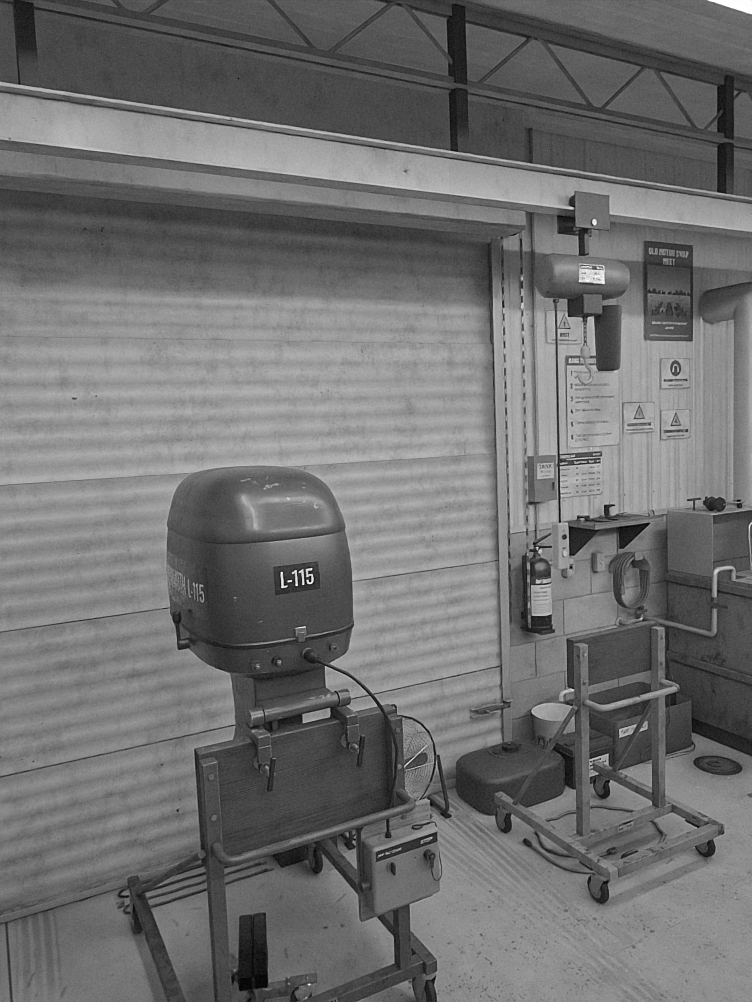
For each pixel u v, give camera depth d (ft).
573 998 7.823
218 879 6.516
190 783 10.533
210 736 10.623
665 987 7.921
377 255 11.560
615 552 14.382
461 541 12.513
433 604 12.251
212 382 10.472
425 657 12.268
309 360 11.100
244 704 7.793
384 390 11.709
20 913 9.489
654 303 14.425
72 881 9.876
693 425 15.173
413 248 11.856
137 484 10.054
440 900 9.529
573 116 9.899
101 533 9.872
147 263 10.018
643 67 10.308
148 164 7.503
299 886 9.941
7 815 9.455
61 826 9.769
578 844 9.681
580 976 8.129
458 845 10.755
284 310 10.944
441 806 11.676
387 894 6.985
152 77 9.059
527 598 13.029
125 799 10.135
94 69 8.759
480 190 9.228
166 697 10.349
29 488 9.443
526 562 12.959
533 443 13.337
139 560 10.124
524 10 9.115
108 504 9.895
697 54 10.407
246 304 10.663
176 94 9.199
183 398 10.291
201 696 10.563
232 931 9.096
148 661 10.211
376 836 7.095
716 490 15.613
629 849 10.477
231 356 10.564
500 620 12.884
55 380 9.540
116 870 10.136
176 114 7.462
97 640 9.876
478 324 12.504
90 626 9.840
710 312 14.815
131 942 8.969
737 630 13.162
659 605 15.024
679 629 14.271
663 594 15.057
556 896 9.513
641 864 9.317
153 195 9.319
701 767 12.789
